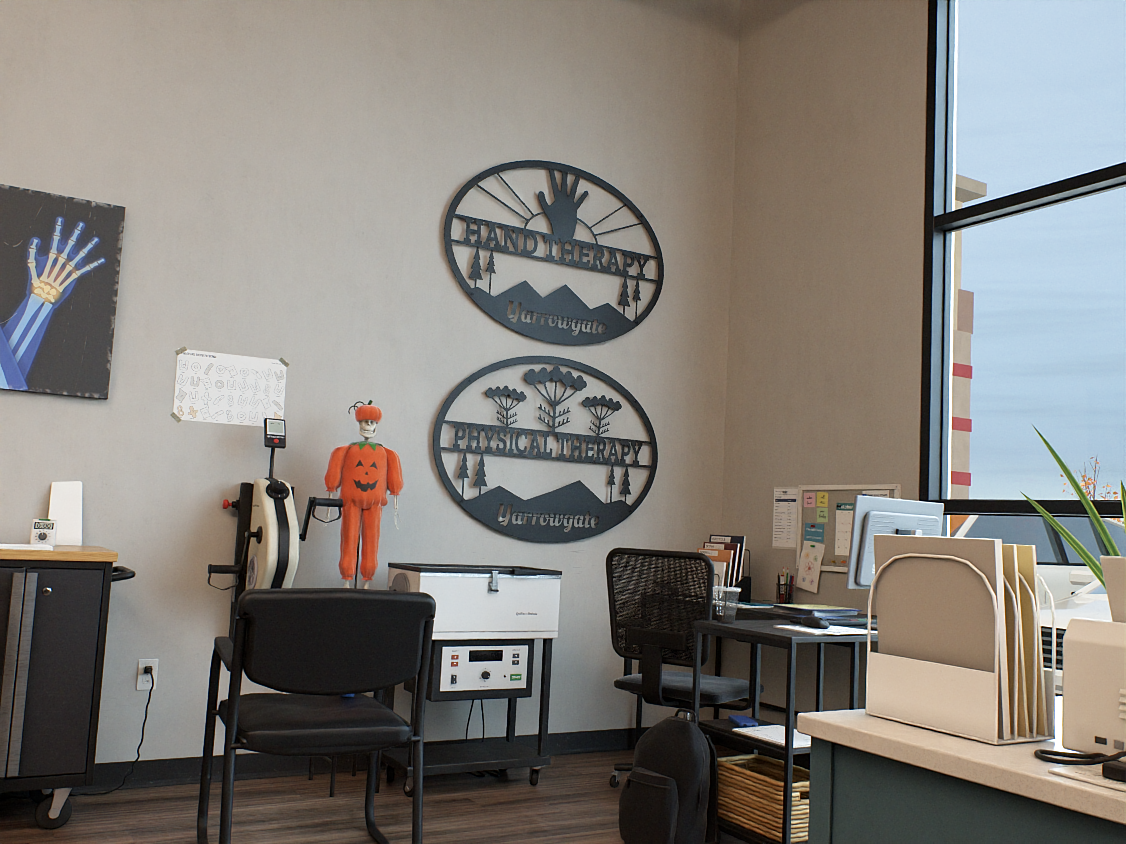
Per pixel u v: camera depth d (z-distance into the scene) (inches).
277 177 168.01
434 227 181.77
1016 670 61.25
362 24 176.97
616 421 199.09
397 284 177.63
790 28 206.25
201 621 158.23
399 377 176.88
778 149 206.06
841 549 181.12
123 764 151.45
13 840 126.05
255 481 158.83
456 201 183.14
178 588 156.79
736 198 216.20
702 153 213.61
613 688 195.42
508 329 188.17
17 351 146.19
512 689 163.11
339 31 174.79
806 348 193.97
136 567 153.94
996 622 60.63
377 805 149.40
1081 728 58.36
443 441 180.40
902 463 171.71
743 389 208.65
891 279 177.43
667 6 211.04
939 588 64.77
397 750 163.50
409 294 178.66
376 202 176.49
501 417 186.45
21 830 129.99
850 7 192.10
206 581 158.92
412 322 178.66
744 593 189.38
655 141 207.59
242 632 112.92
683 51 212.53
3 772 125.34
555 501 190.08
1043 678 62.98
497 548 184.60
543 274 192.58
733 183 217.44
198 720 157.22
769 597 196.51
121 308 154.85
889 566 68.24
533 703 186.58
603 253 198.51
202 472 159.50
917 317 171.78
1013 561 62.27
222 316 162.34
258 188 166.33
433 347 180.41
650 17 208.66
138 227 156.71
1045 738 62.22
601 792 163.19
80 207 151.39
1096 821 51.03
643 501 201.28
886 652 68.44
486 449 183.47
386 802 151.21
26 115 149.74
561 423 192.79
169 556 156.39
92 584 132.52
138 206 156.87
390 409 175.73
